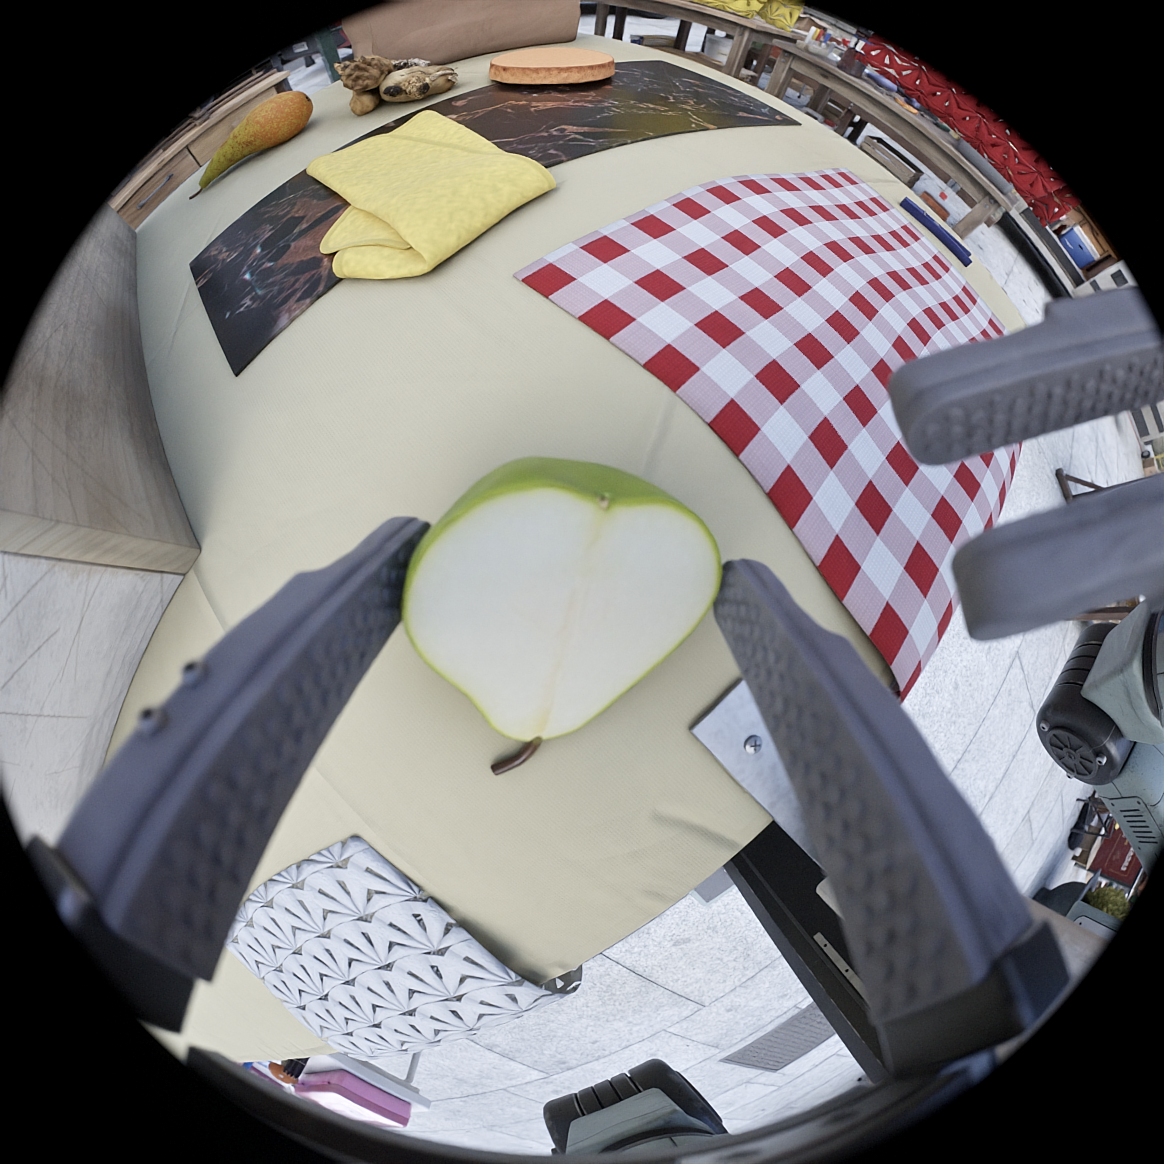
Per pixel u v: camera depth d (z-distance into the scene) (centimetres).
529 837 11.9
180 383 11.4
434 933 11.0
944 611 12.3
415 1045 10.4
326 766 11.5
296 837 11.2
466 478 12.3
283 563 11.7
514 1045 88.5
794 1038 96.0
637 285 12.9
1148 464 146.7
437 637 7.8
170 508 10.3
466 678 8.8
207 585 11.3
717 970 95.6
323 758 11.5
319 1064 37.1
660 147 13.7
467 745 11.9
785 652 6.6
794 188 14.1
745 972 96.2
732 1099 91.7
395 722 11.8
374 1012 10.8
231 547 11.5
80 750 7.7
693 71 14.8
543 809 12.0
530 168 11.6
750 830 12.5
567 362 12.7
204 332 11.5
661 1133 5.4
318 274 11.8
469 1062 85.9
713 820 12.4
